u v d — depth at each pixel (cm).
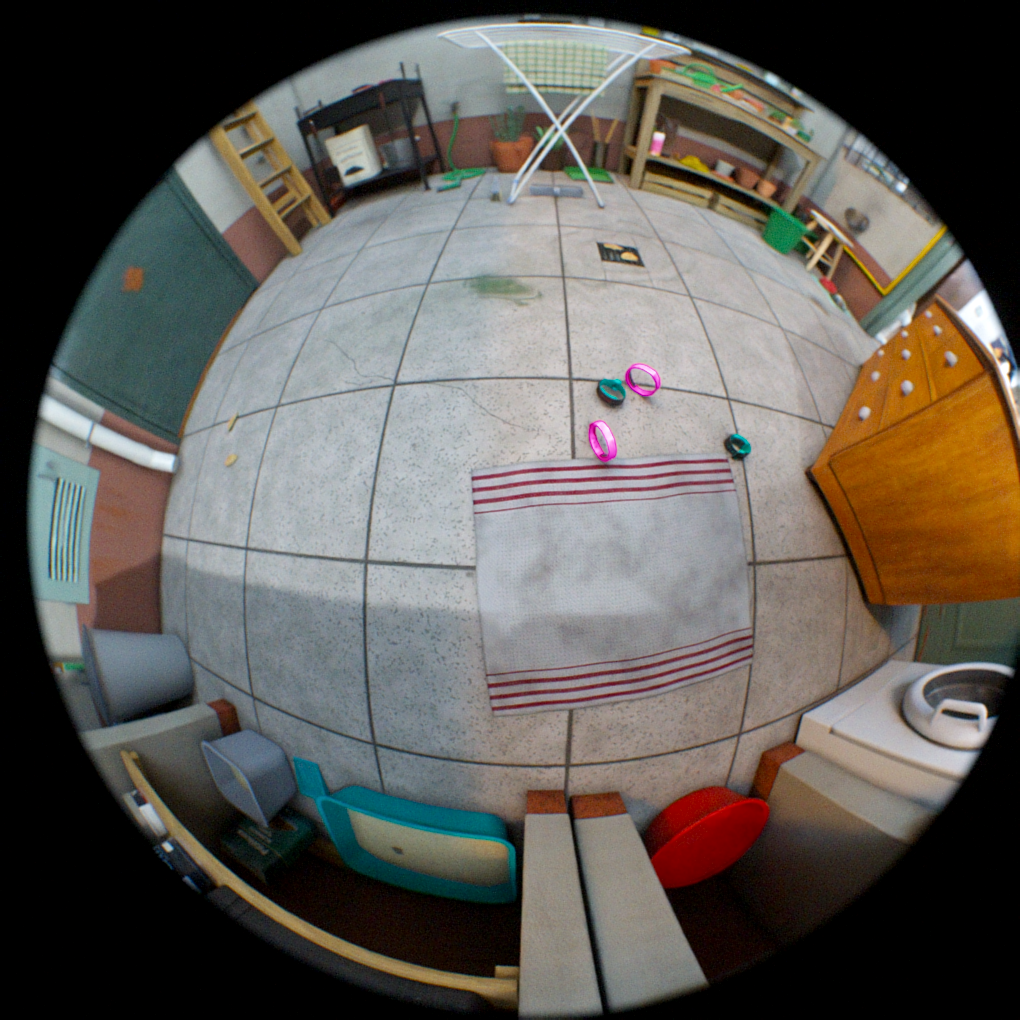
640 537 51.4
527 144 70.1
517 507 52.3
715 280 68.4
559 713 45.7
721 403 57.6
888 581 36.9
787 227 62.9
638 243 71.2
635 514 52.2
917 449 21.3
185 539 51.0
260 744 37.3
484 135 69.5
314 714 44.0
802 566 50.3
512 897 26.4
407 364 59.1
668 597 49.2
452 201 80.5
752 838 26.8
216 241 33.9
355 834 34.4
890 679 32.8
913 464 23.3
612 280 65.6
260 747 36.2
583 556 50.7
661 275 67.1
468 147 77.5
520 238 70.3
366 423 56.2
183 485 54.3
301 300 67.7
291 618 48.1
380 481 53.8
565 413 56.4
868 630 46.1
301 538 51.5
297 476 54.1
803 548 51.2
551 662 47.2
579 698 45.8
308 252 77.2
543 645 47.8
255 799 23.2
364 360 59.9
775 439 56.3
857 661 44.5
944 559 18.6
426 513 52.6
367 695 45.9
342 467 54.4
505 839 32.7
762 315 66.0
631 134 61.2
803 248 81.9
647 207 80.5
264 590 49.1
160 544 49.5
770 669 46.1
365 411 56.8
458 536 51.8
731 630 47.8
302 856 26.2
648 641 47.8
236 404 59.2
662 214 79.3
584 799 40.1
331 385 58.7
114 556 26.2
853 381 63.2
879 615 46.6
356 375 59.0
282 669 45.7
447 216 76.0
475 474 53.4
